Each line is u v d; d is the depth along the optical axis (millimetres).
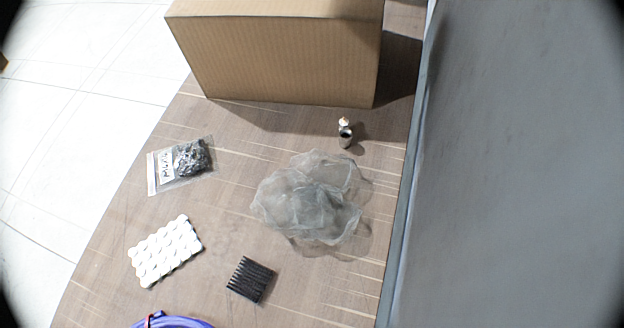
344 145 414
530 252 97
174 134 450
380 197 385
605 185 67
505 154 136
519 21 145
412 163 460
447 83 317
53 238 699
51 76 1005
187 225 373
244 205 389
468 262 151
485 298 121
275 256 356
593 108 77
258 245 363
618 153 64
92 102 919
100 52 1043
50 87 975
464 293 146
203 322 317
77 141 845
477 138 182
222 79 435
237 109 467
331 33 341
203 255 360
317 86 422
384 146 422
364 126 440
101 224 385
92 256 364
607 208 65
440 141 291
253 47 374
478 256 140
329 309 325
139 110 887
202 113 467
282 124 449
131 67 986
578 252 72
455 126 244
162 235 367
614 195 63
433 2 664
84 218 723
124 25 1114
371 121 444
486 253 132
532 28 128
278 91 443
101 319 326
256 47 373
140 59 1002
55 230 709
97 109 902
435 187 269
